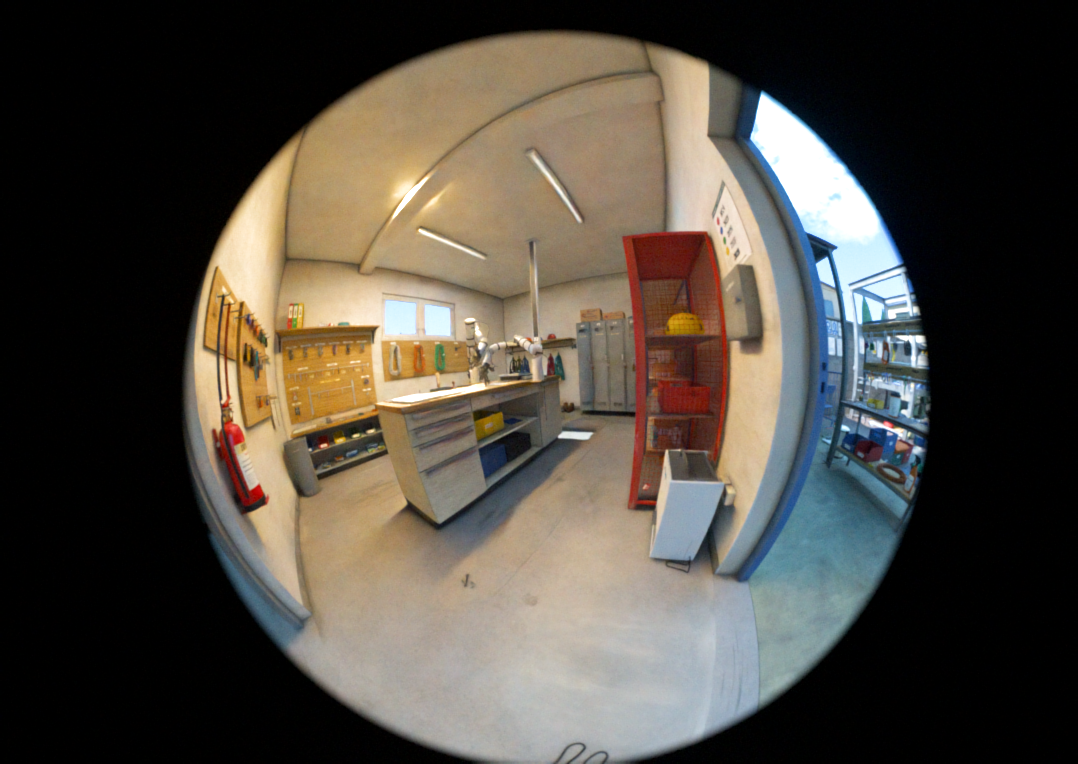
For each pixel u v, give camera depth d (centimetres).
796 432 38.6
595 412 418.1
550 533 111.2
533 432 230.3
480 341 174.8
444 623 44.8
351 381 194.4
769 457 45.0
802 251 21.5
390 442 113.4
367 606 36.6
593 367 370.1
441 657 27.6
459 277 323.8
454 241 203.3
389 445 116.3
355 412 202.5
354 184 50.5
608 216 182.3
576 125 56.7
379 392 238.5
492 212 164.3
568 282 409.6
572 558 90.2
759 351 53.3
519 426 191.0
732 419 82.0
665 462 96.1
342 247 118.0
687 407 101.4
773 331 41.6
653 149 69.8
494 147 67.8
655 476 149.2
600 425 328.9
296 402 118.9
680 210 105.4
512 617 54.3
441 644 33.8
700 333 96.9
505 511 133.8
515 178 116.1
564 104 33.6
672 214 133.4
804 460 33.7
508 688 20.3
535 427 227.7
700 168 42.8
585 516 125.3
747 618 26.2
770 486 44.9
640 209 160.3
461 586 67.9
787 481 40.7
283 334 89.2
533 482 174.1
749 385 63.8
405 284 253.1
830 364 167.0
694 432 165.7
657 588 61.9
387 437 115.0
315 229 64.0
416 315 290.3
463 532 108.8
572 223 200.8
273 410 72.0
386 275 217.3
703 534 66.5
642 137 59.6
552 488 163.3
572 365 445.8
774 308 38.2
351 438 178.8
